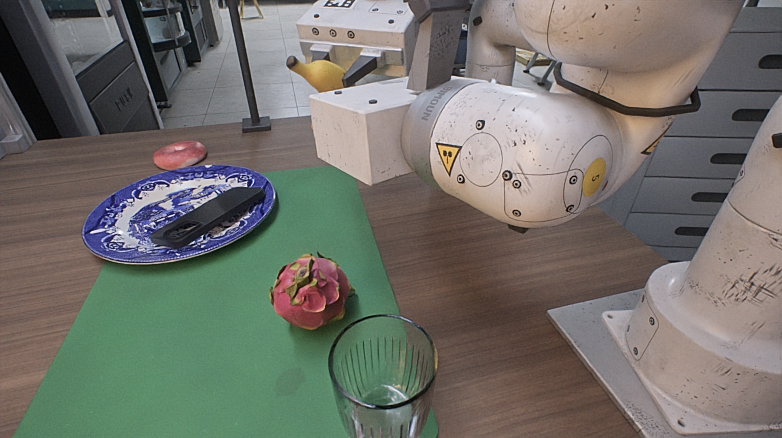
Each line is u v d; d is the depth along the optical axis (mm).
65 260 534
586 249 550
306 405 363
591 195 217
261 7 7584
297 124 922
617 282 497
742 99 1138
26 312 461
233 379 385
